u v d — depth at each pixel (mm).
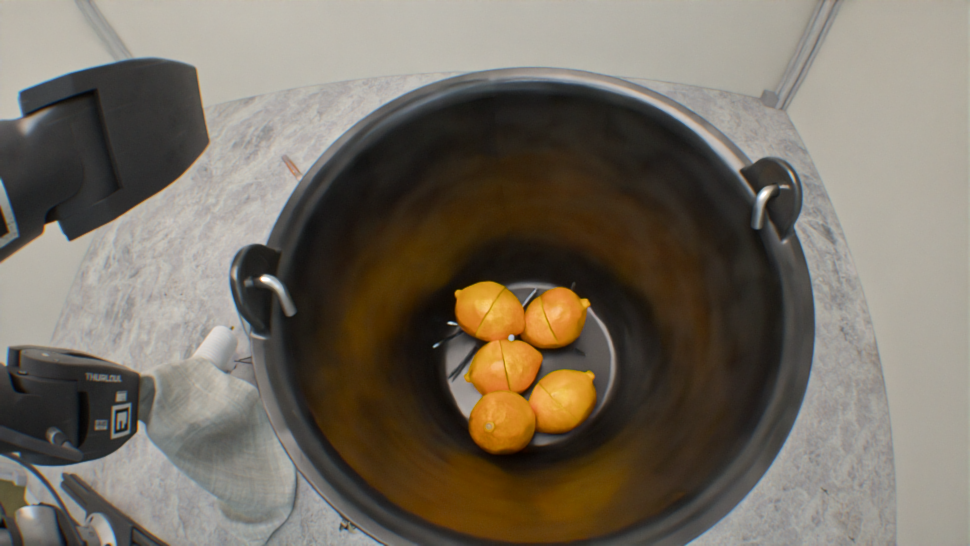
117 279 506
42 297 426
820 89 494
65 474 291
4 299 329
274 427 139
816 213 491
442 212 327
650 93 236
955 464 192
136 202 145
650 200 284
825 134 500
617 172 291
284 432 139
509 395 320
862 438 319
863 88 384
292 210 204
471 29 604
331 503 125
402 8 566
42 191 88
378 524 124
